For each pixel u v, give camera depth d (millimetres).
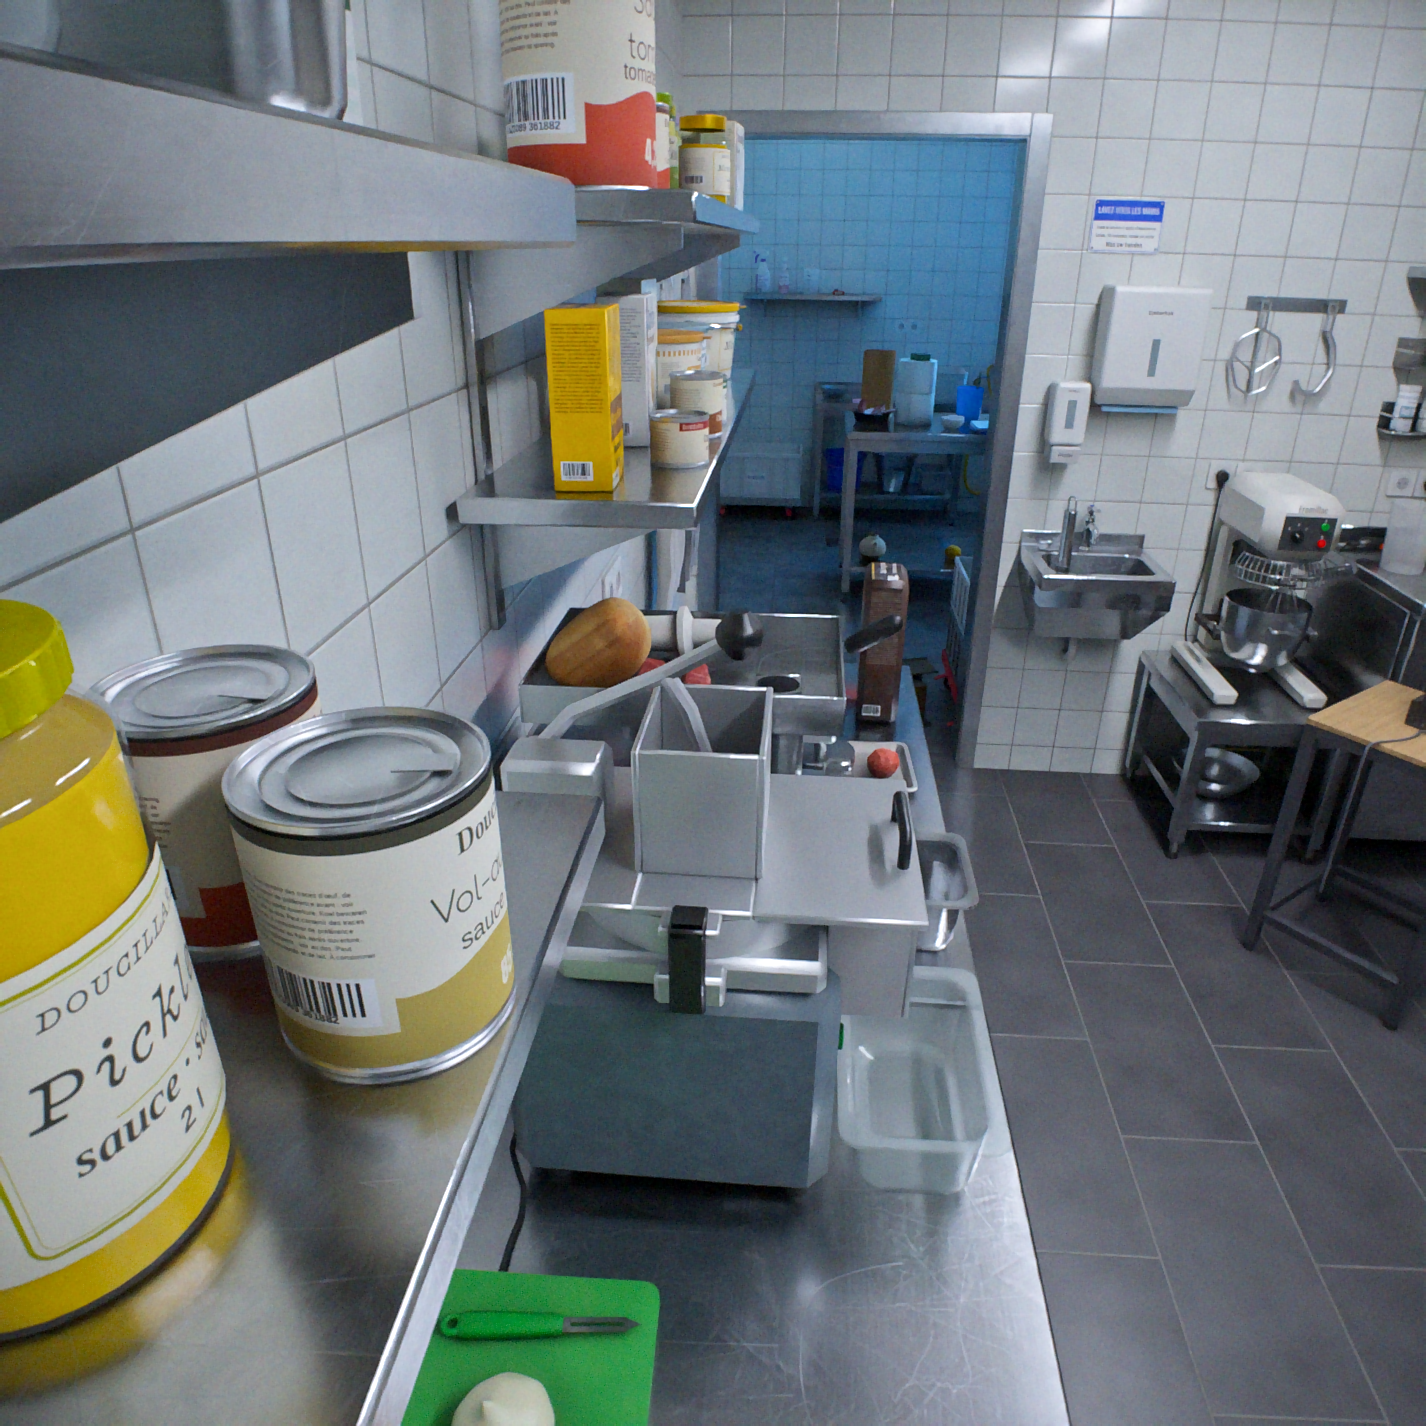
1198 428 3102
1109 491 3212
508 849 547
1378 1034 2428
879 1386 813
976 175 6253
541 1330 824
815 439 7064
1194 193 2820
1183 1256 1889
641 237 1072
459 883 381
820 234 6486
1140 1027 2461
